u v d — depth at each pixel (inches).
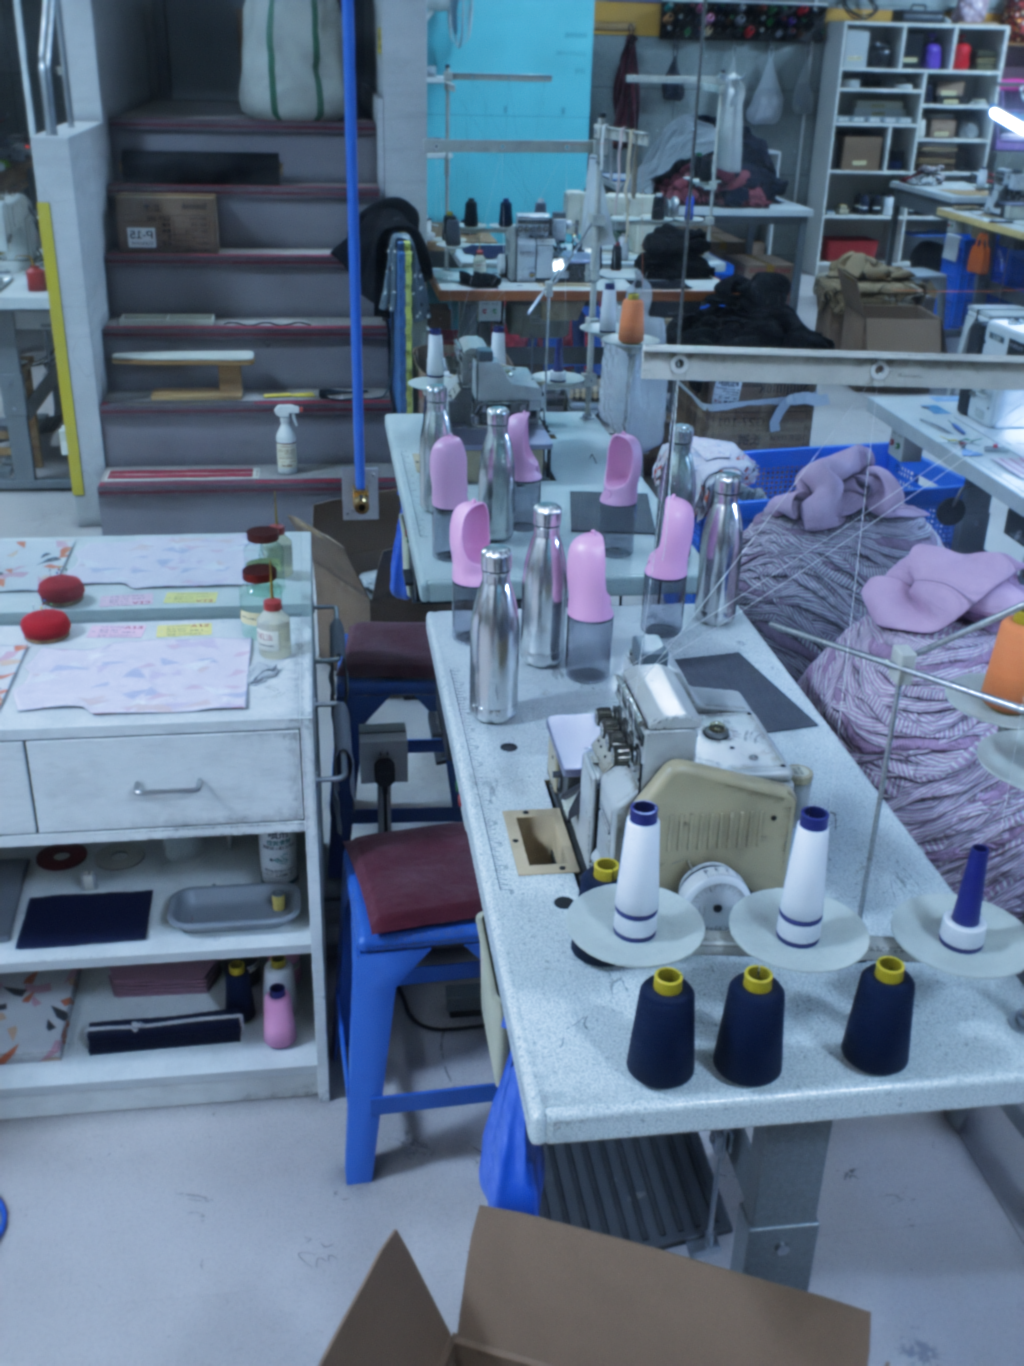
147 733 76.31
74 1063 88.19
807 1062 51.02
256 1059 88.98
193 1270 77.51
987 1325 75.56
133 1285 76.48
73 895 88.02
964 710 56.46
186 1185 83.19
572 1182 79.32
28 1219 80.51
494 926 58.42
